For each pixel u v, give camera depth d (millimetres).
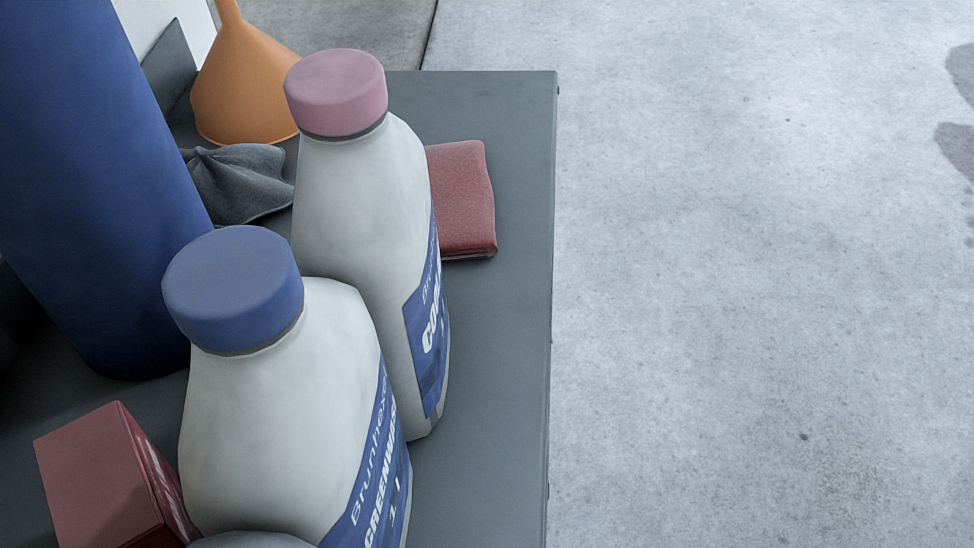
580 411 1524
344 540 306
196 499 269
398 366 401
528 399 481
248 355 255
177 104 736
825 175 1969
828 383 1535
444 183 600
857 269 1741
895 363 1559
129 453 373
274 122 671
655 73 2338
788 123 2128
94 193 400
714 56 2384
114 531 346
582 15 2608
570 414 1521
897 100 2171
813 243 1805
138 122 409
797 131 2101
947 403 1488
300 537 279
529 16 2625
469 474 447
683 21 2541
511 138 668
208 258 256
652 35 2492
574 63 2404
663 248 1823
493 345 512
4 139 359
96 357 492
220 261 255
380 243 344
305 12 2739
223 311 240
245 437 262
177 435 478
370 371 323
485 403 481
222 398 262
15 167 371
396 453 382
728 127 2132
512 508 431
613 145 2106
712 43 2437
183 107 732
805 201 1906
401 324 377
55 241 409
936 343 1587
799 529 1333
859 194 1912
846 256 1770
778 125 2124
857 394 1514
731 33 2472
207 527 275
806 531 1330
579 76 2352
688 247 1820
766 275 1744
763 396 1523
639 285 1746
